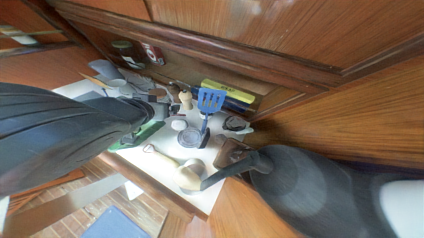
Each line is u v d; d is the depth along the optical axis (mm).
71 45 339
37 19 288
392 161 72
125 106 110
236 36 159
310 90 153
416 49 82
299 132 160
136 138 165
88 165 893
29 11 273
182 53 209
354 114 112
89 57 424
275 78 163
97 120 59
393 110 88
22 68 318
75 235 647
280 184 51
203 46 172
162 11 179
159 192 208
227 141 200
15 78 319
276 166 59
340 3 94
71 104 60
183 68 585
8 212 650
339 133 112
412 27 89
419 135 70
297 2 105
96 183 438
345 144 101
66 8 258
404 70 100
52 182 651
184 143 217
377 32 99
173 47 206
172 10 169
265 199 55
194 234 215
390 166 65
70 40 354
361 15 95
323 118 140
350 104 122
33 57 321
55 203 307
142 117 115
